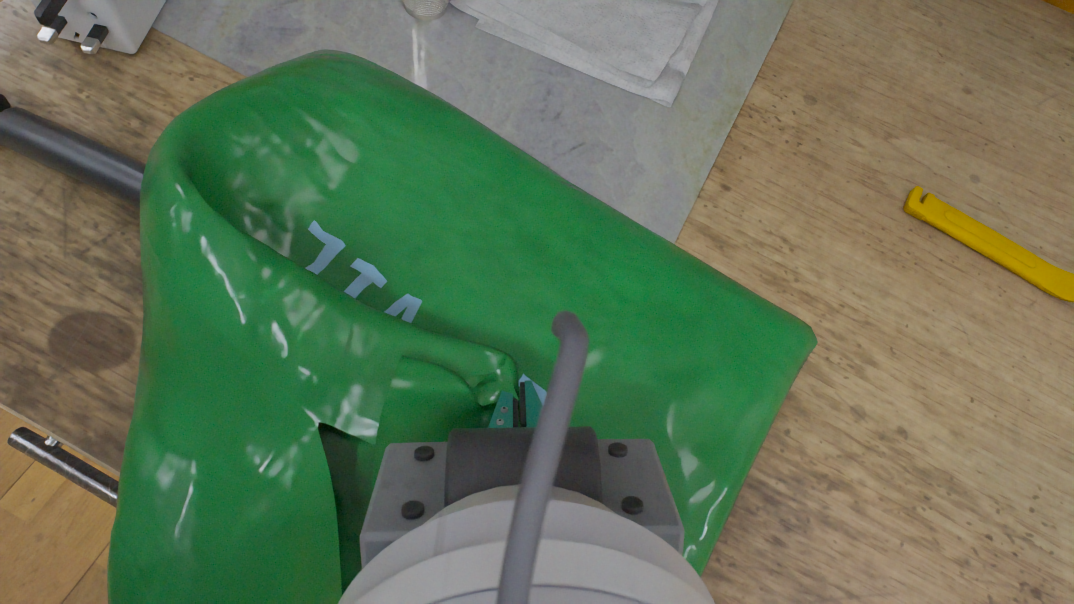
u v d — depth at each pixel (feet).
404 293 1.117
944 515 1.183
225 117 1.053
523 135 1.397
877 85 1.613
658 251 1.202
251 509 0.913
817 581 1.104
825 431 1.217
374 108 1.200
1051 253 1.470
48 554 3.529
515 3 1.532
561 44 1.505
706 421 1.067
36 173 1.208
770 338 1.162
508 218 1.169
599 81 1.490
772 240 1.378
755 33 1.624
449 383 0.902
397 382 0.882
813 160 1.485
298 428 0.913
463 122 1.253
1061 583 1.162
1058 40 1.783
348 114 1.179
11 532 3.548
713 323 1.140
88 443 1.033
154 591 0.915
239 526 0.913
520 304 1.098
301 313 0.905
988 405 1.288
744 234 1.375
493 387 0.929
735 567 1.094
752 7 1.661
